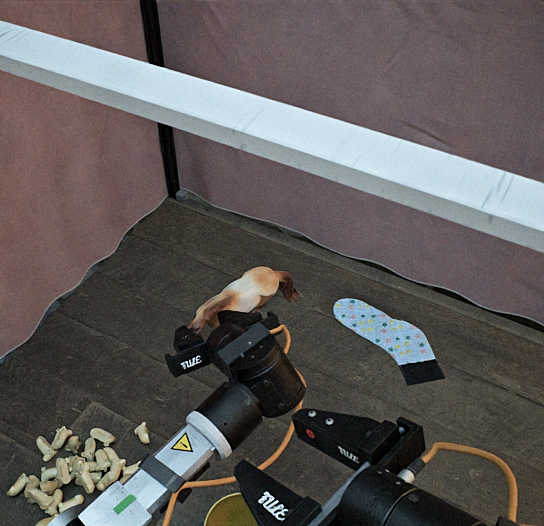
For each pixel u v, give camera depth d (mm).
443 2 912
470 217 339
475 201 335
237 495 931
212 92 408
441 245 1199
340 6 997
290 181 1300
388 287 1279
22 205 1098
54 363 1174
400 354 1168
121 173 1304
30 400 1123
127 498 634
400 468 497
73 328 1227
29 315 1196
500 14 878
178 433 675
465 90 974
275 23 1076
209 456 660
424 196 346
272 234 1385
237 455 1047
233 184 1377
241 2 1079
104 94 422
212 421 664
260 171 1319
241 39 1127
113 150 1255
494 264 1160
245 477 505
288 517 456
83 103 1120
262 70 1153
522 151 995
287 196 1332
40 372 1162
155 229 1403
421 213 1170
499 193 339
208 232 1393
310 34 1059
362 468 490
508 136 996
